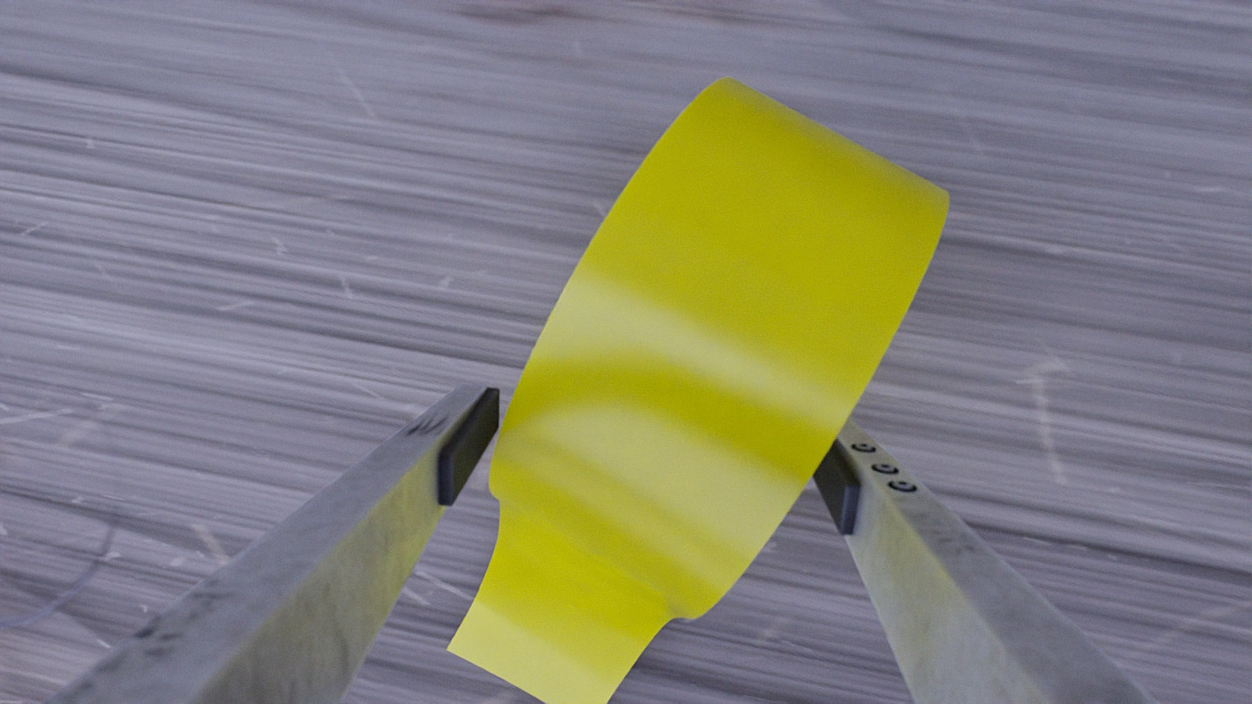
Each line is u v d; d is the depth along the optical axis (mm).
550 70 202
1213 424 182
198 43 212
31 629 204
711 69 199
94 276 210
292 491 200
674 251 103
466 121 203
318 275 204
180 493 203
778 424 100
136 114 212
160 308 207
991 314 188
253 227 207
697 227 103
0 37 217
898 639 84
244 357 204
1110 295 186
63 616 203
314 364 202
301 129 207
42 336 210
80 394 207
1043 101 191
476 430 116
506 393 197
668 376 102
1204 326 184
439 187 203
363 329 202
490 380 198
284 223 206
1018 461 185
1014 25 193
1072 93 190
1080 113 190
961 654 68
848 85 195
